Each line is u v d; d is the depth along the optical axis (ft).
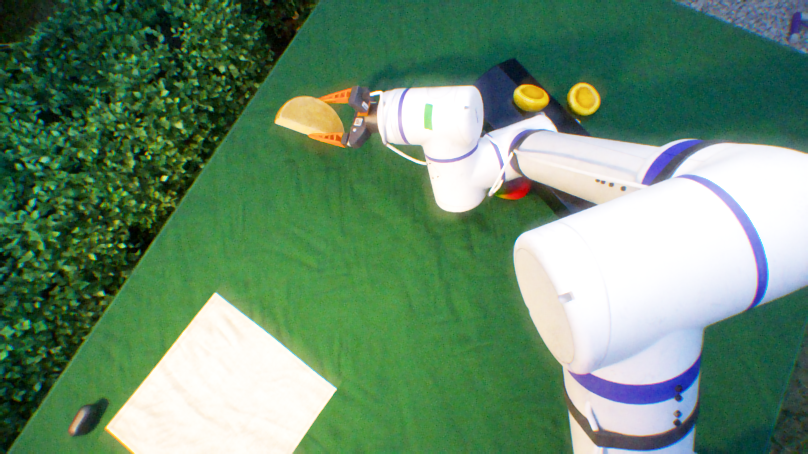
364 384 3.343
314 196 3.721
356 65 4.024
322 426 3.276
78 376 3.396
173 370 3.390
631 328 1.176
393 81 3.977
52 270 4.365
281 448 3.240
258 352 3.411
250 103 3.948
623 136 3.804
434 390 3.324
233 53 5.165
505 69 3.640
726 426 3.226
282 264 3.582
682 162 1.555
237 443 3.254
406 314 3.466
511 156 2.859
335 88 3.970
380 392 3.327
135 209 4.651
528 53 4.023
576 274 1.172
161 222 5.049
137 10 5.045
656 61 3.978
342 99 3.240
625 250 1.187
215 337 3.445
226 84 5.301
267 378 3.363
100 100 4.617
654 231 1.204
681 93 3.895
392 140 2.999
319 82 3.988
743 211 1.206
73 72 4.716
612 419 1.446
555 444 3.217
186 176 5.268
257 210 3.700
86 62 4.857
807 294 3.448
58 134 4.342
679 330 1.229
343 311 3.481
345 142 3.107
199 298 3.527
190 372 3.382
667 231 1.200
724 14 7.223
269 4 5.917
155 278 3.573
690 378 1.360
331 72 4.011
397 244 3.606
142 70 4.640
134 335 3.464
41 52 4.908
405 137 2.933
